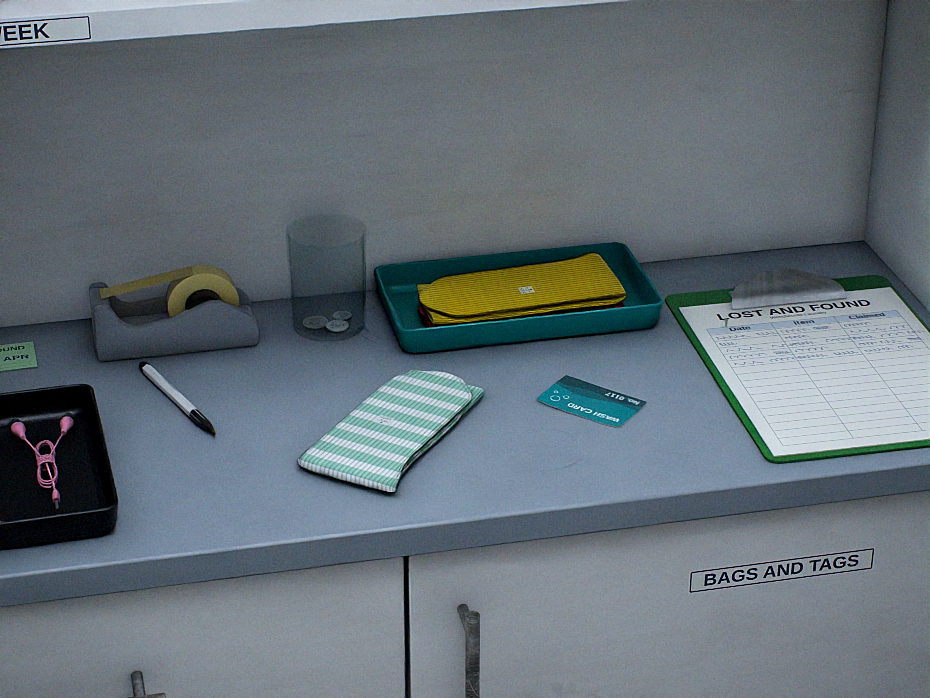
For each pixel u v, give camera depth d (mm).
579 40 2003
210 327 1955
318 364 1947
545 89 2019
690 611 1831
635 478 1774
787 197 2134
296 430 1843
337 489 1759
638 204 2100
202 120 1957
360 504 1739
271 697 1775
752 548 1814
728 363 1940
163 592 1702
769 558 1823
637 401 1885
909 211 2059
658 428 1846
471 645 1741
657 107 2054
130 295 2024
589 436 1834
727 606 1838
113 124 1939
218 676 1753
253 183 1998
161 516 1723
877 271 2116
